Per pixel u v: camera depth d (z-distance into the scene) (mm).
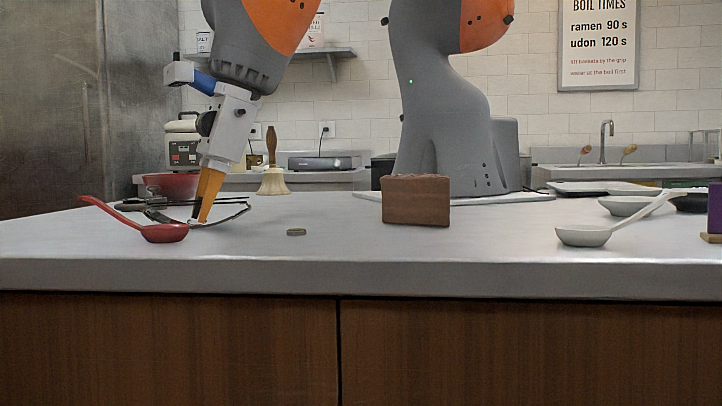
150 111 3022
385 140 3238
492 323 602
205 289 633
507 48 3102
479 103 1167
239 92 819
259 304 636
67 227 889
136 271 643
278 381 641
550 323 594
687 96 2999
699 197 896
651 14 2988
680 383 581
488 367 607
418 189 823
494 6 1116
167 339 655
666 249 614
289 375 639
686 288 563
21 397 689
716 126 2992
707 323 572
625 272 569
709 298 561
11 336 683
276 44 816
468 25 1134
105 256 648
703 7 2951
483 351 606
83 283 653
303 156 2970
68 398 680
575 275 576
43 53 2617
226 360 648
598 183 1335
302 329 632
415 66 1180
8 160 2689
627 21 2991
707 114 2993
